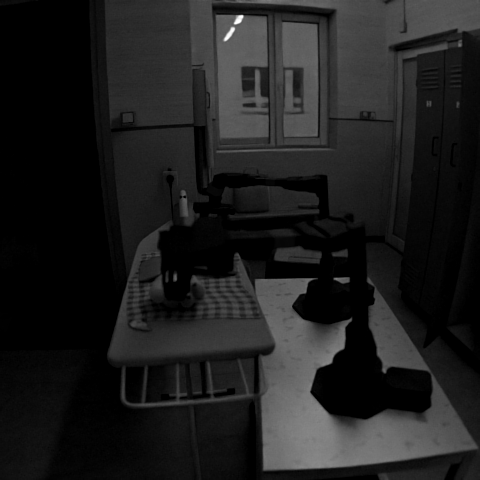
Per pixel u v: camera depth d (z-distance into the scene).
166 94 1.733
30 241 3.362
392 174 3.605
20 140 3.082
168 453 1.451
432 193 2.162
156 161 1.834
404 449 0.647
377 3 3.080
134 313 0.925
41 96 2.990
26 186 3.228
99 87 1.664
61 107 3.049
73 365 2.026
